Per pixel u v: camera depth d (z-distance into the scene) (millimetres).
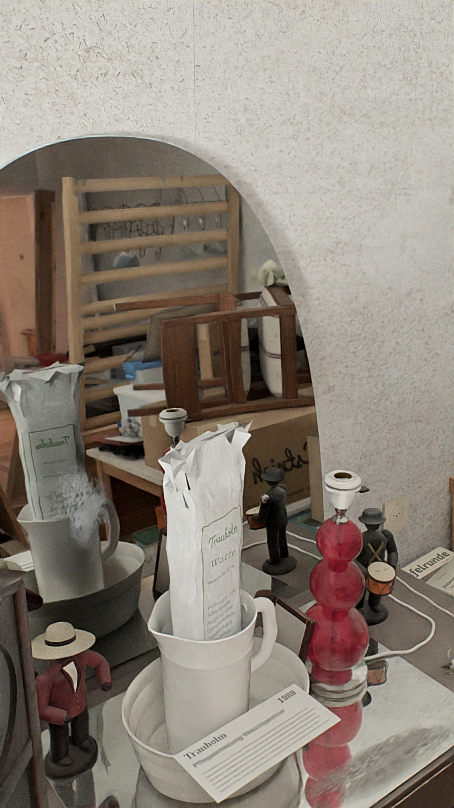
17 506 1136
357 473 1701
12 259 1053
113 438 1213
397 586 1592
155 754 1023
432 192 1594
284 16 1249
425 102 1507
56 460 1160
